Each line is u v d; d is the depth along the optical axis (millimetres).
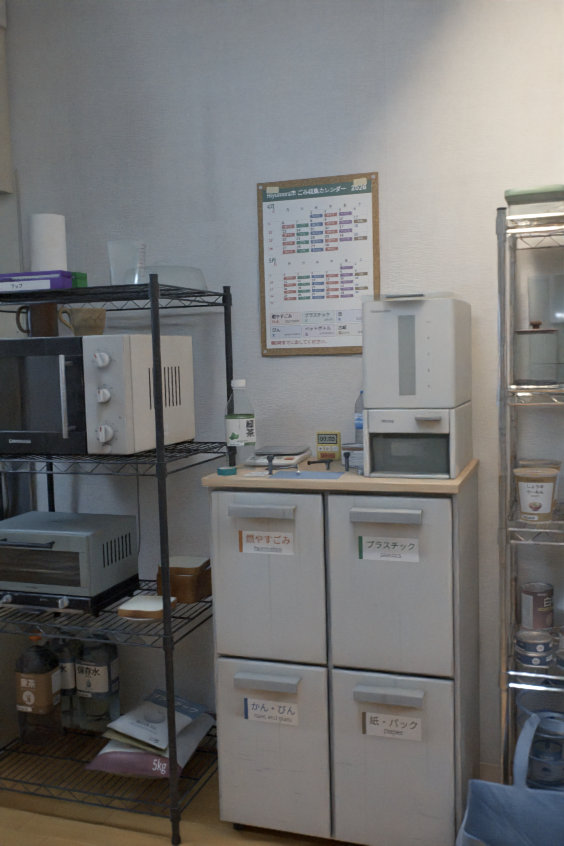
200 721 2262
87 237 2423
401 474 1817
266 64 2204
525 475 1772
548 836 1694
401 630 1789
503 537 1746
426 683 1782
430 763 1795
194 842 1963
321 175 2183
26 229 2487
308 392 2247
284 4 2174
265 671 1902
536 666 1795
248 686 1881
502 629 1768
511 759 2117
